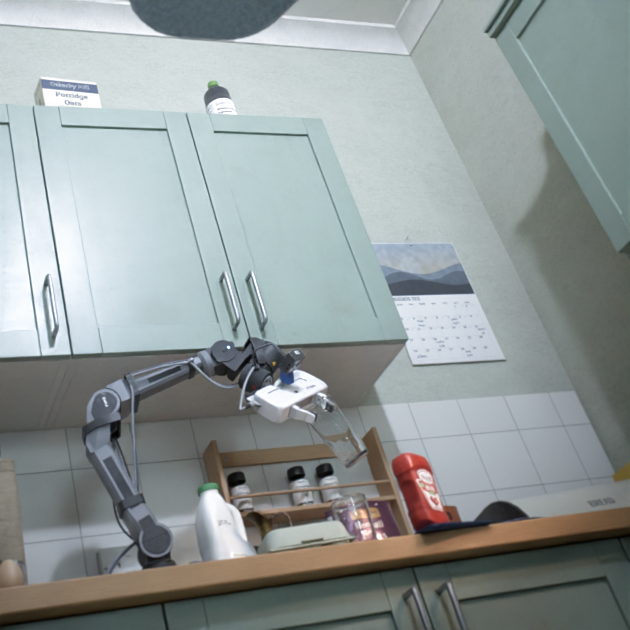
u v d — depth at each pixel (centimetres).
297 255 248.2
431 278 300.0
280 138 274.3
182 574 155.8
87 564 214.4
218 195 252.3
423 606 168.4
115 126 257.4
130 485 194.3
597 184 238.7
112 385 205.8
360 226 260.2
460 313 294.2
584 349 286.1
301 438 250.5
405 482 187.5
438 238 313.3
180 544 223.4
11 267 220.7
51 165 242.3
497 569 177.1
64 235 229.7
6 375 210.0
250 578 158.7
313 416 201.3
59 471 226.1
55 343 210.6
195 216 245.4
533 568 179.4
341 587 166.2
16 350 206.8
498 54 325.6
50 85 279.4
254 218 252.0
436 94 356.4
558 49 253.6
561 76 252.3
